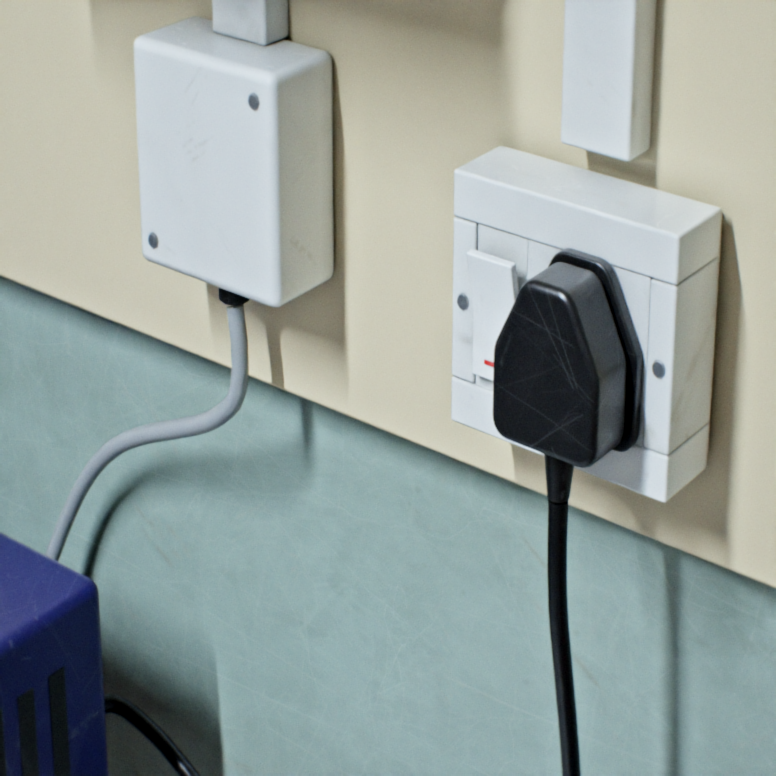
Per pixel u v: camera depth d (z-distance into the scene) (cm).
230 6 79.3
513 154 72.8
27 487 101.9
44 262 93.5
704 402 70.2
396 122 77.4
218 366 90.3
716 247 68.5
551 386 67.6
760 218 68.1
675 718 78.4
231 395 83.8
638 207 68.2
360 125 78.7
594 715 81.1
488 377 72.5
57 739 88.0
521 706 83.6
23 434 101.0
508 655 83.3
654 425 68.7
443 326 78.6
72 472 99.2
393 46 76.5
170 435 88.2
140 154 81.4
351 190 79.9
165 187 81.0
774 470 70.3
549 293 66.7
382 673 88.5
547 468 69.7
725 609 75.5
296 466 88.7
